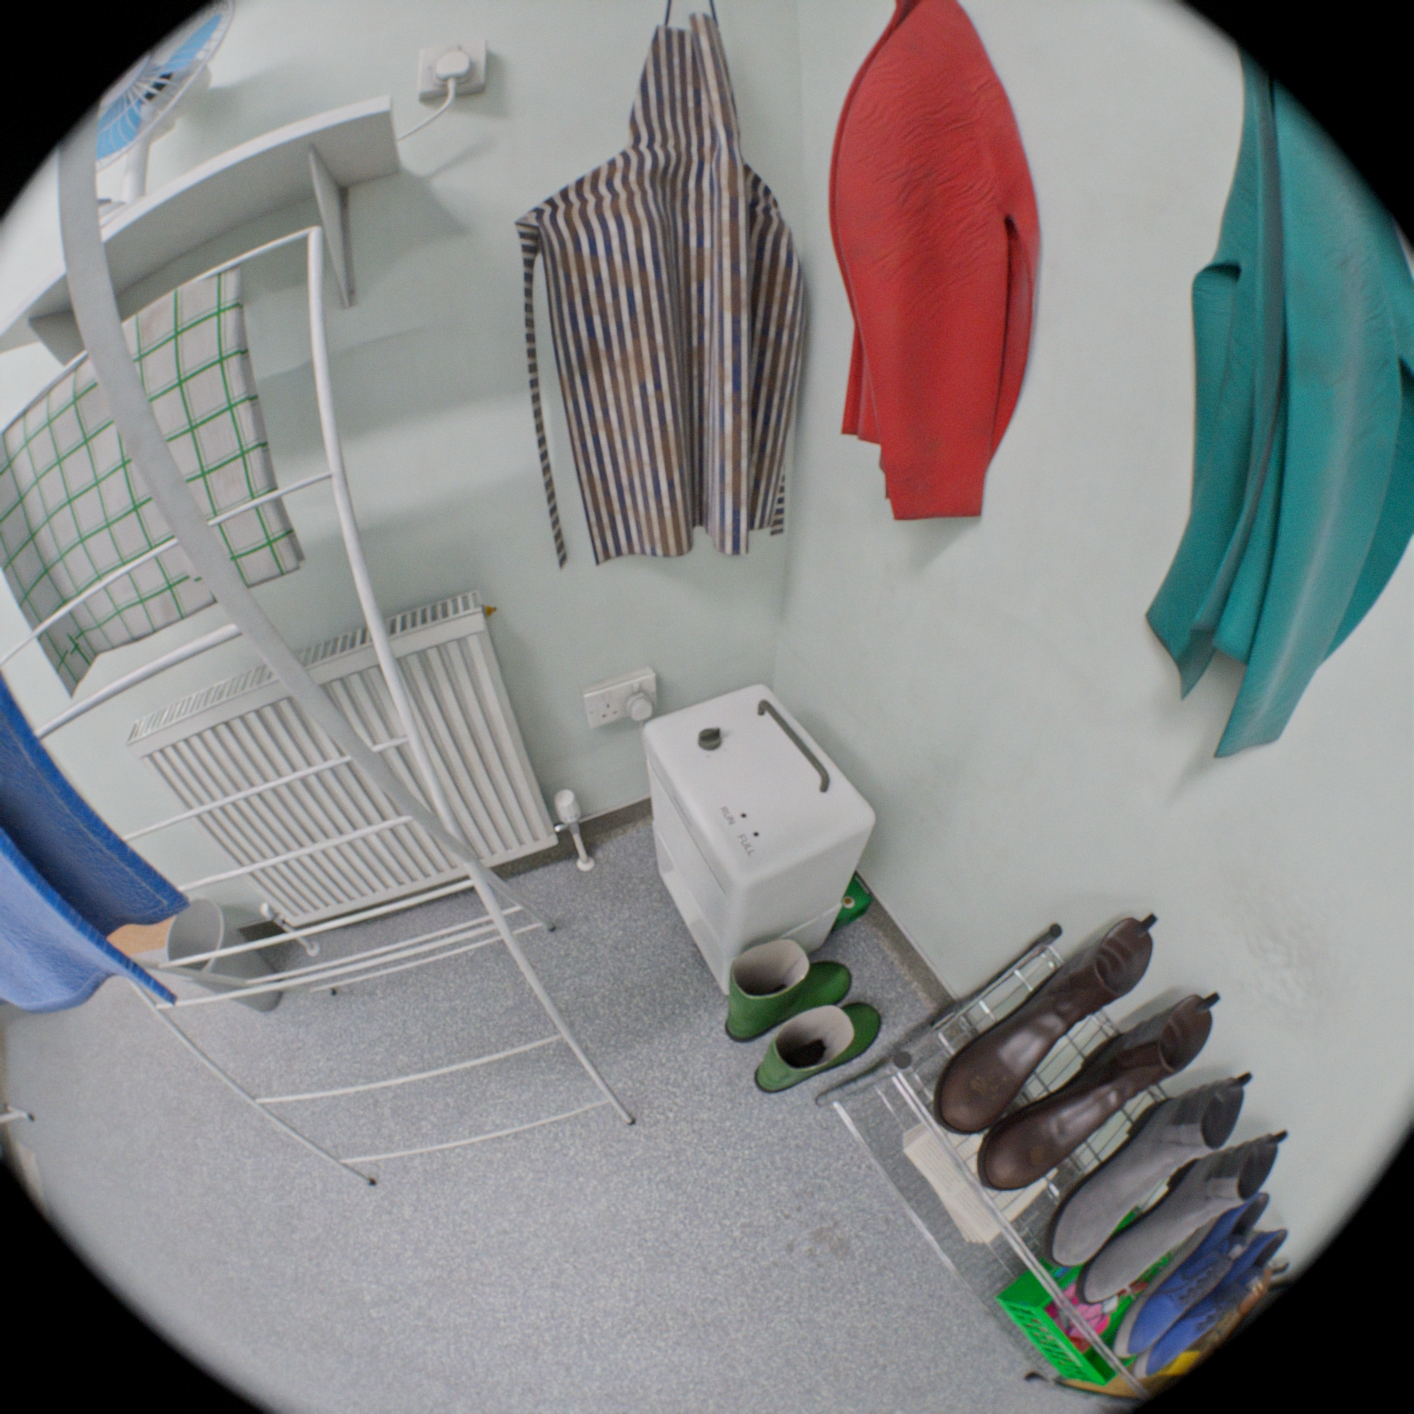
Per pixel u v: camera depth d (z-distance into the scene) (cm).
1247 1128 21.6
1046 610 53.2
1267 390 14.7
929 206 35.0
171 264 24.8
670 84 37.8
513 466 69.9
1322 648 20.7
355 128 20.0
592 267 55.2
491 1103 79.0
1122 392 34.3
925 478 54.7
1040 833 61.7
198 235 23.1
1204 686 35.7
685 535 80.7
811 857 68.4
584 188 46.2
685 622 102.5
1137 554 39.8
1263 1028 25.4
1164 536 36.1
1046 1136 35.0
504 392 62.6
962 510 56.7
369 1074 78.7
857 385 52.9
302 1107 67.9
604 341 62.6
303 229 34.1
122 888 12.6
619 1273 52.9
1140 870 46.2
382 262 43.1
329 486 57.9
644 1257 56.0
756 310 65.9
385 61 20.9
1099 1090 34.8
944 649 71.6
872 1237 56.6
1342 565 16.4
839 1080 84.0
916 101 26.1
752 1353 37.6
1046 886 61.9
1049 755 58.0
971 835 75.6
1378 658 15.4
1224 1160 18.9
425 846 94.5
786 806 72.8
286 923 91.0
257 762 66.1
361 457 58.0
